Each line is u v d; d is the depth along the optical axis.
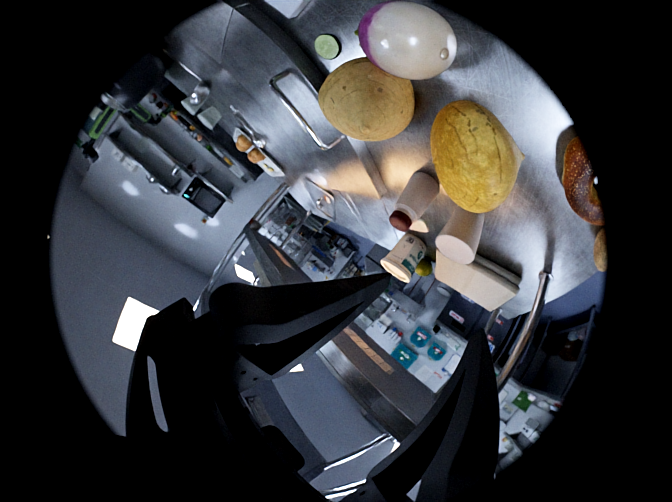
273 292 0.056
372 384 0.214
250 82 0.187
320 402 1.547
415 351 1.990
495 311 0.319
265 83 0.181
